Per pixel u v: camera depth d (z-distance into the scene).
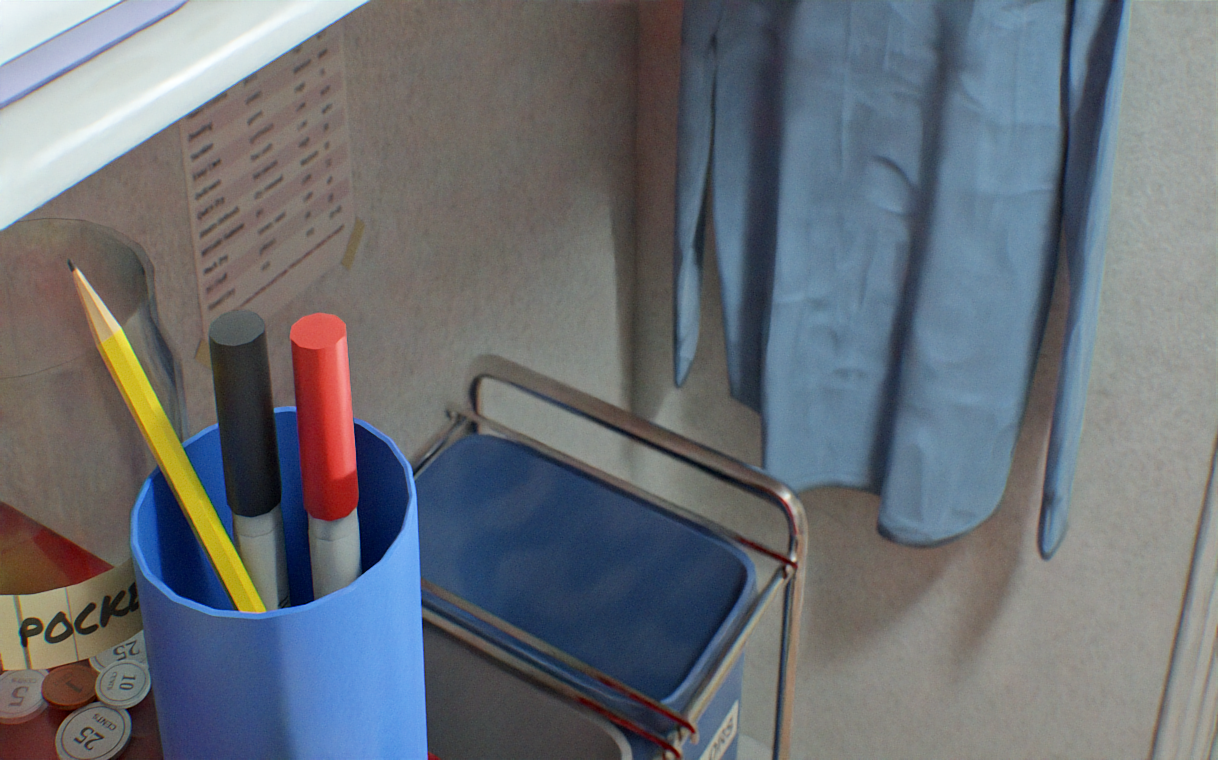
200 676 0.413
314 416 0.428
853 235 1.789
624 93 1.992
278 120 1.417
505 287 1.840
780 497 1.520
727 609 1.576
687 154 1.804
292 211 1.463
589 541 1.656
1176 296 1.728
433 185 1.660
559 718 1.404
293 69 1.419
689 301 1.947
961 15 1.589
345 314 1.574
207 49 0.374
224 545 0.445
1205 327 1.722
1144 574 1.875
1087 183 1.568
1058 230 1.693
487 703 1.452
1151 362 1.772
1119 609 1.911
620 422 1.599
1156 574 1.866
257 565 0.451
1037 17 1.577
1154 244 1.720
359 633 0.416
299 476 0.476
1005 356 1.730
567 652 1.737
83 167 0.349
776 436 1.871
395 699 0.438
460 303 1.761
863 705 2.192
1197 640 1.855
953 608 2.047
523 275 1.871
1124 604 1.905
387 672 0.431
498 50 1.711
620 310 2.124
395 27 1.539
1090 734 2.001
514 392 1.917
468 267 1.759
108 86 0.352
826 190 1.771
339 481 0.438
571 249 1.962
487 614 1.452
